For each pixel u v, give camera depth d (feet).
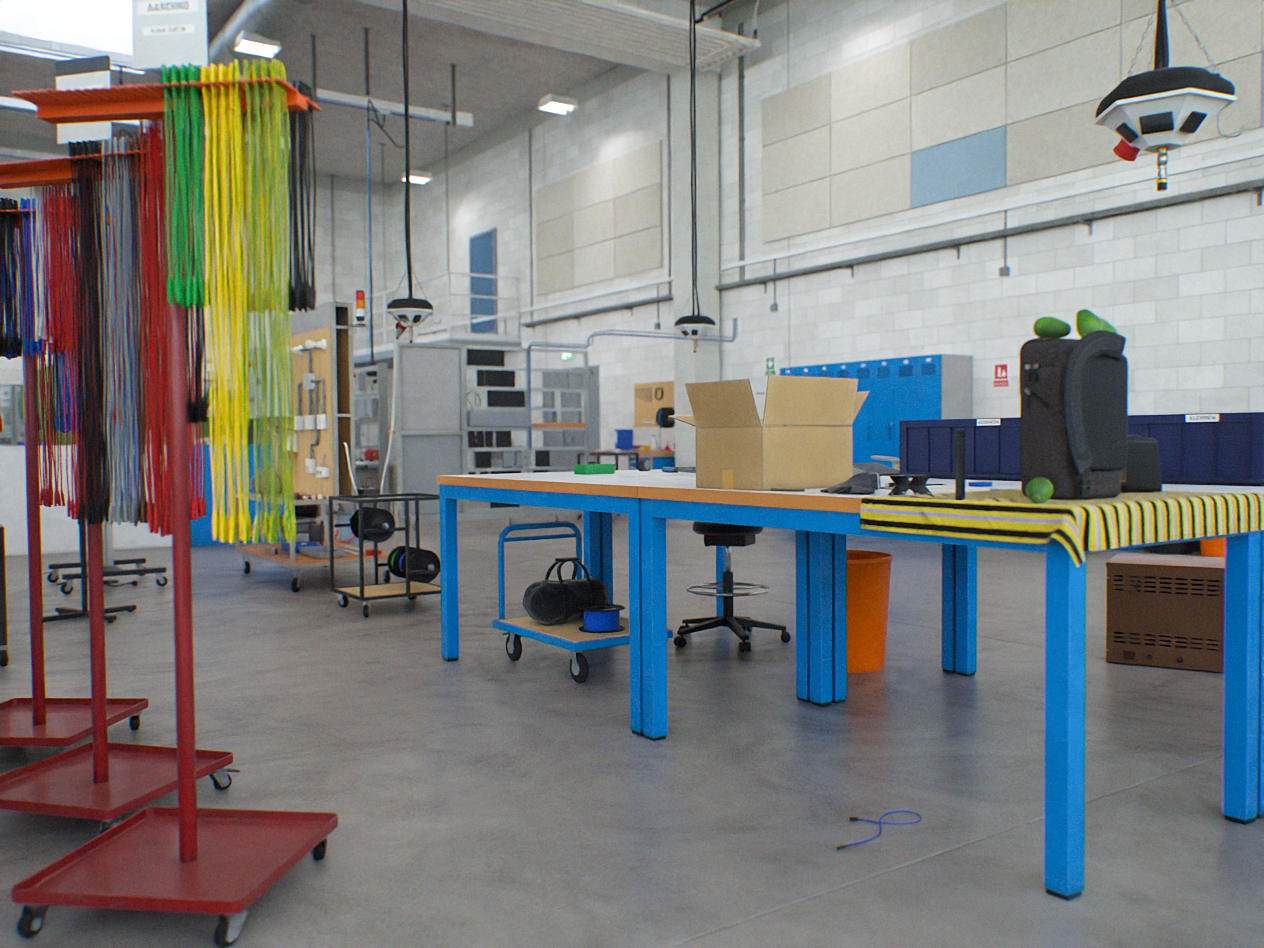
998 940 6.994
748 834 8.908
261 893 7.191
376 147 67.773
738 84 45.738
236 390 7.353
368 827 9.148
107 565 24.976
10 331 11.302
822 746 11.435
